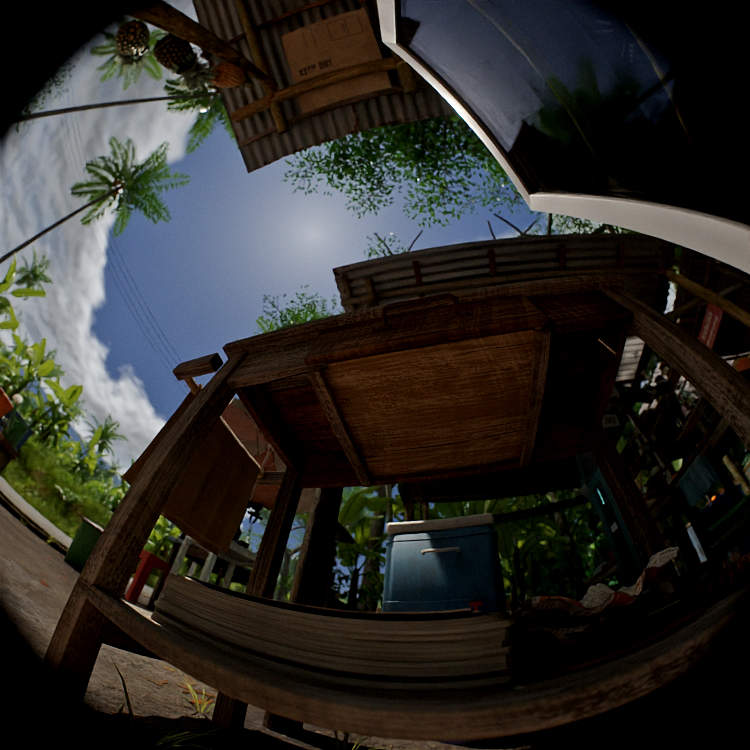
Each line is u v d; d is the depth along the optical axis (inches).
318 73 40.96
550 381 21.88
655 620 5.68
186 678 13.35
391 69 38.97
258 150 55.01
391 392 18.49
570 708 1.99
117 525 8.80
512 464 22.18
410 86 39.72
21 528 27.66
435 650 5.37
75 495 218.30
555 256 68.06
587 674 3.02
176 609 6.89
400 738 2.48
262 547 20.41
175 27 11.09
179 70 18.92
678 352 9.55
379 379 17.94
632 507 14.09
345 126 51.48
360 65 37.51
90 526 48.77
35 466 160.59
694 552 37.26
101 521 234.46
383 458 22.71
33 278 609.68
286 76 42.07
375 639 5.92
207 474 21.46
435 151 204.16
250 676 4.08
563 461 116.12
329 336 19.27
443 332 15.62
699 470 30.98
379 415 19.81
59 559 33.00
